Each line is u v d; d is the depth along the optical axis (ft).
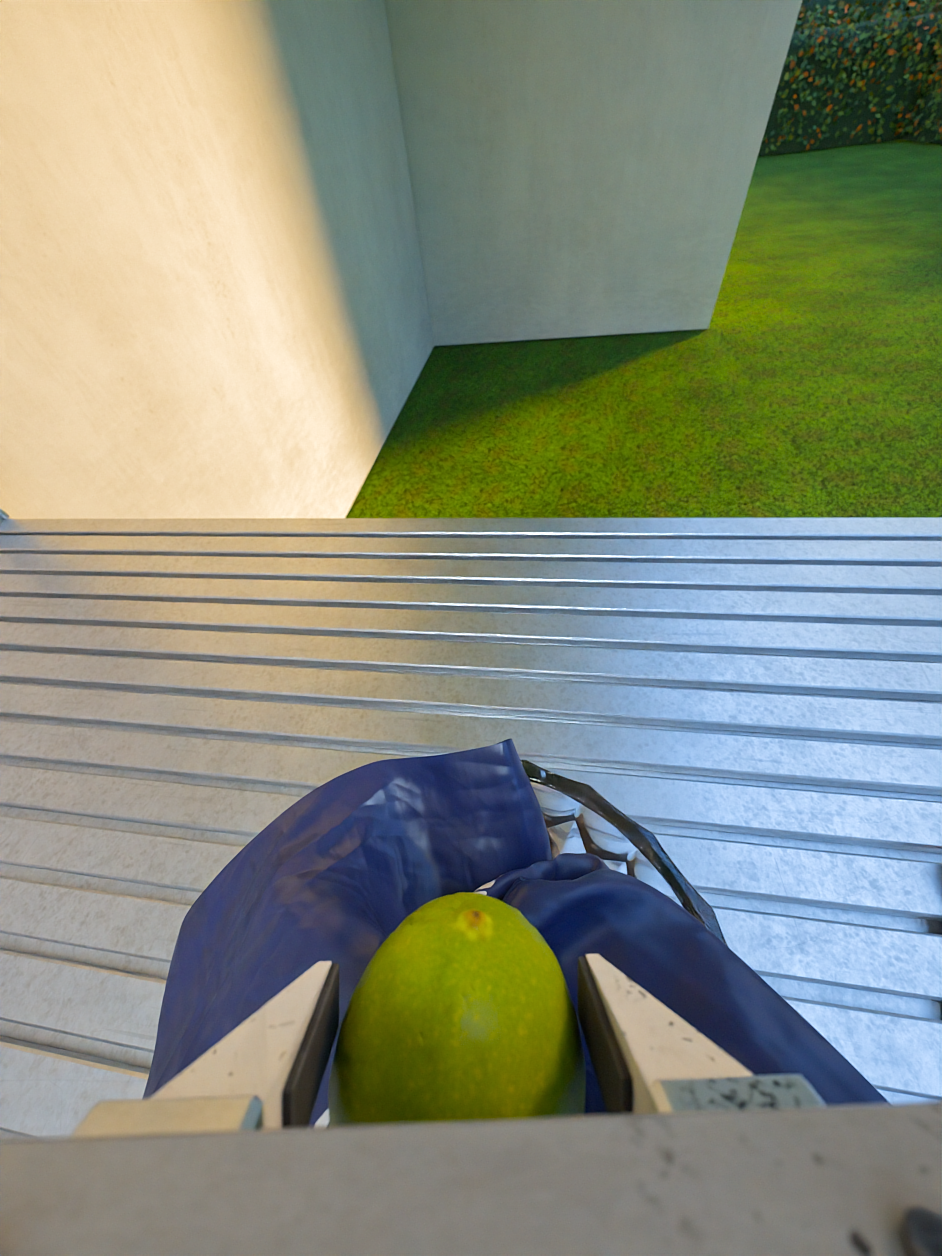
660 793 0.957
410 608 1.430
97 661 1.373
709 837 0.927
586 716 1.106
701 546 1.449
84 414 2.520
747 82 6.601
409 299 8.135
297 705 1.195
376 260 6.552
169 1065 0.542
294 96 4.368
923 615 1.191
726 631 1.219
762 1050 0.454
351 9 5.453
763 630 1.209
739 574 1.352
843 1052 0.682
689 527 1.517
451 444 7.018
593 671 1.175
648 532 1.520
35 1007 0.816
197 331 3.298
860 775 0.942
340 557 1.628
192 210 3.205
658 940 0.553
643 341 9.077
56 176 2.327
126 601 1.547
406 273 7.908
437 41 6.667
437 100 7.126
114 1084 0.738
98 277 2.564
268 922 0.564
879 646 1.142
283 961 0.518
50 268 2.318
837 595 1.263
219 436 3.566
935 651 1.117
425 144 7.530
